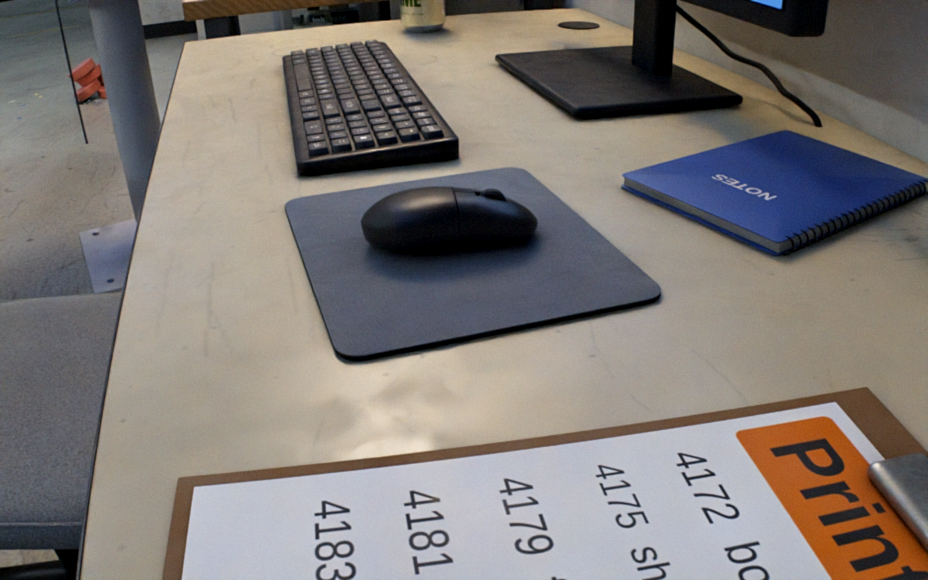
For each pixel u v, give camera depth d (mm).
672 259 502
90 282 1994
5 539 662
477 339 425
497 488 320
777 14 576
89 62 3558
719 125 744
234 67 1006
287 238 540
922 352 402
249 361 410
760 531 293
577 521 303
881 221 550
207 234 550
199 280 490
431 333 424
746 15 615
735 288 468
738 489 315
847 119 757
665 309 448
